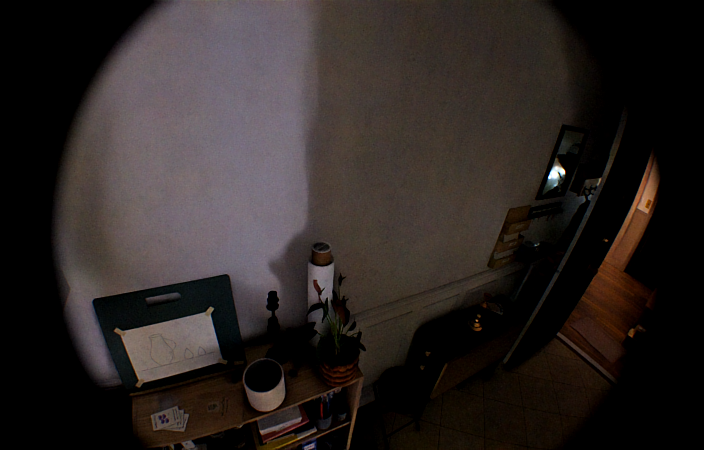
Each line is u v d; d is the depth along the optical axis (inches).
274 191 33.58
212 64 24.22
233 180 30.63
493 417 73.63
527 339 80.01
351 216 41.06
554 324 89.97
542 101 49.11
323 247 36.11
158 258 30.55
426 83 35.97
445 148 43.24
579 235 63.19
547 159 59.55
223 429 30.89
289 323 45.96
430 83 36.25
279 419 41.35
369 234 44.60
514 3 35.57
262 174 31.88
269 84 27.55
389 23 29.81
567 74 49.02
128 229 27.44
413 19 30.76
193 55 23.08
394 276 53.16
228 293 36.18
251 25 24.05
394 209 44.50
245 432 42.35
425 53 33.71
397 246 49.28
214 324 35.89
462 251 60.33
